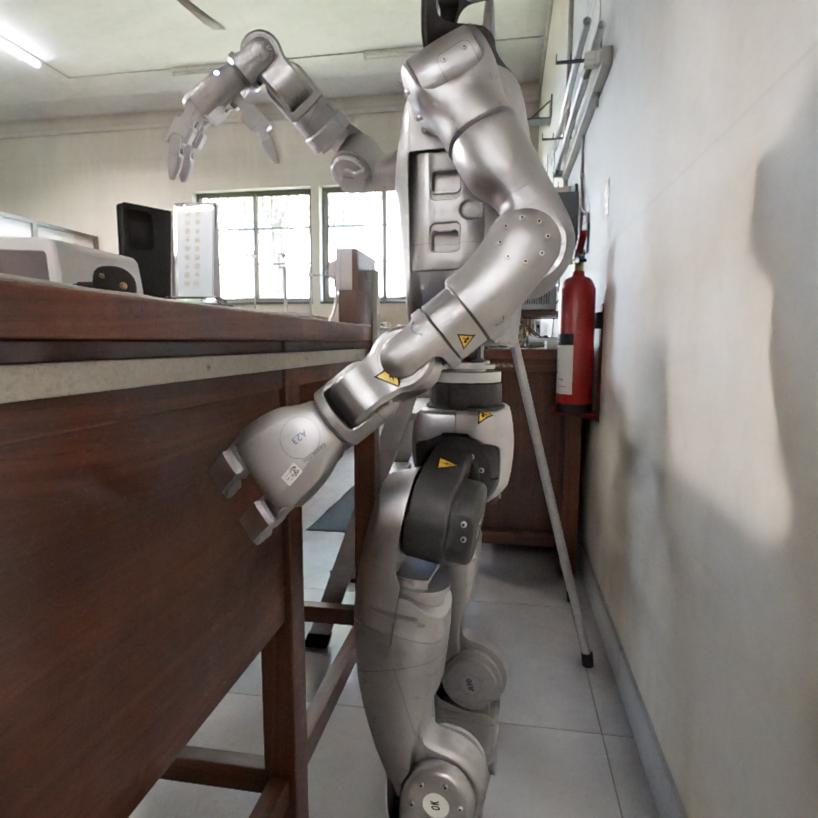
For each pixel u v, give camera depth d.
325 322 0.939
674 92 1.059
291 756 0.917
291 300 6.967
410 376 0.486
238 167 6.784
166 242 0.906
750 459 0.699
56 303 0.378
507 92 0.565
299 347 0.910
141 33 5.147
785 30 0.633
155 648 0.557
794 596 0.588
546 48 5.025
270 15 4.863
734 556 0.741
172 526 0.581
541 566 2.169
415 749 0.630
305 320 0.845
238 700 1.356
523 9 4.773
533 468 2.100
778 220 0.640
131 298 0.453
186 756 0.971
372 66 5.760
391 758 0.621
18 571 0.397
